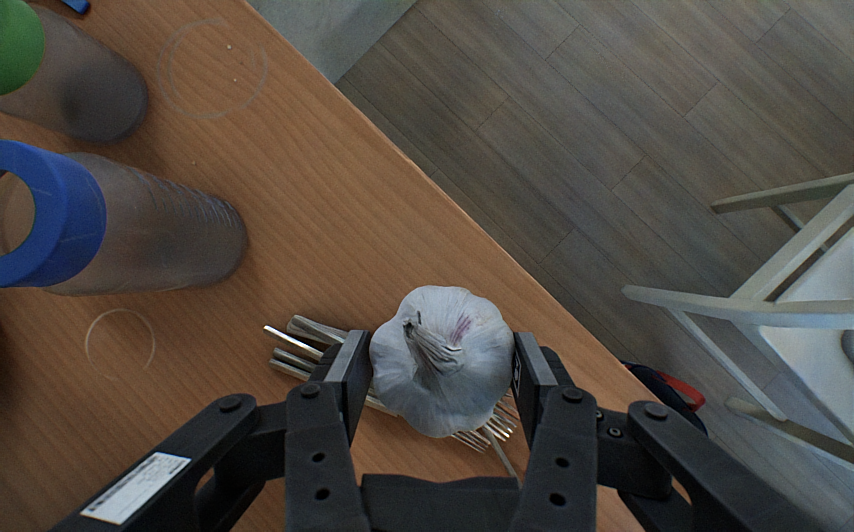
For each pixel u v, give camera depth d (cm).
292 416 9.5
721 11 116.5
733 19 116.3
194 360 27.0
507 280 26.5
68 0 27.8
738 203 104.3
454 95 118.4
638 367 101.1
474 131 117.8
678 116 115.8
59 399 27.3
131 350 27.2
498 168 117.1
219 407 9.7
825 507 110.3
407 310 13.2
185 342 27.1
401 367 12.3
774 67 115.3
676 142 115.5
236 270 27.2
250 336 26.9
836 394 68.4
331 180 27.1
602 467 9.8
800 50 115.2
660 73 116.4
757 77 115.4
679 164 115.3
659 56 116.6
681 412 107.7
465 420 12.4
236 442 9.3
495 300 26.5
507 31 118.5
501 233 116.4
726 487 7.5
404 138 118.4
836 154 113.8
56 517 27.0
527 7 118.6
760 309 65.8
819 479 110.7
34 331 27.5
